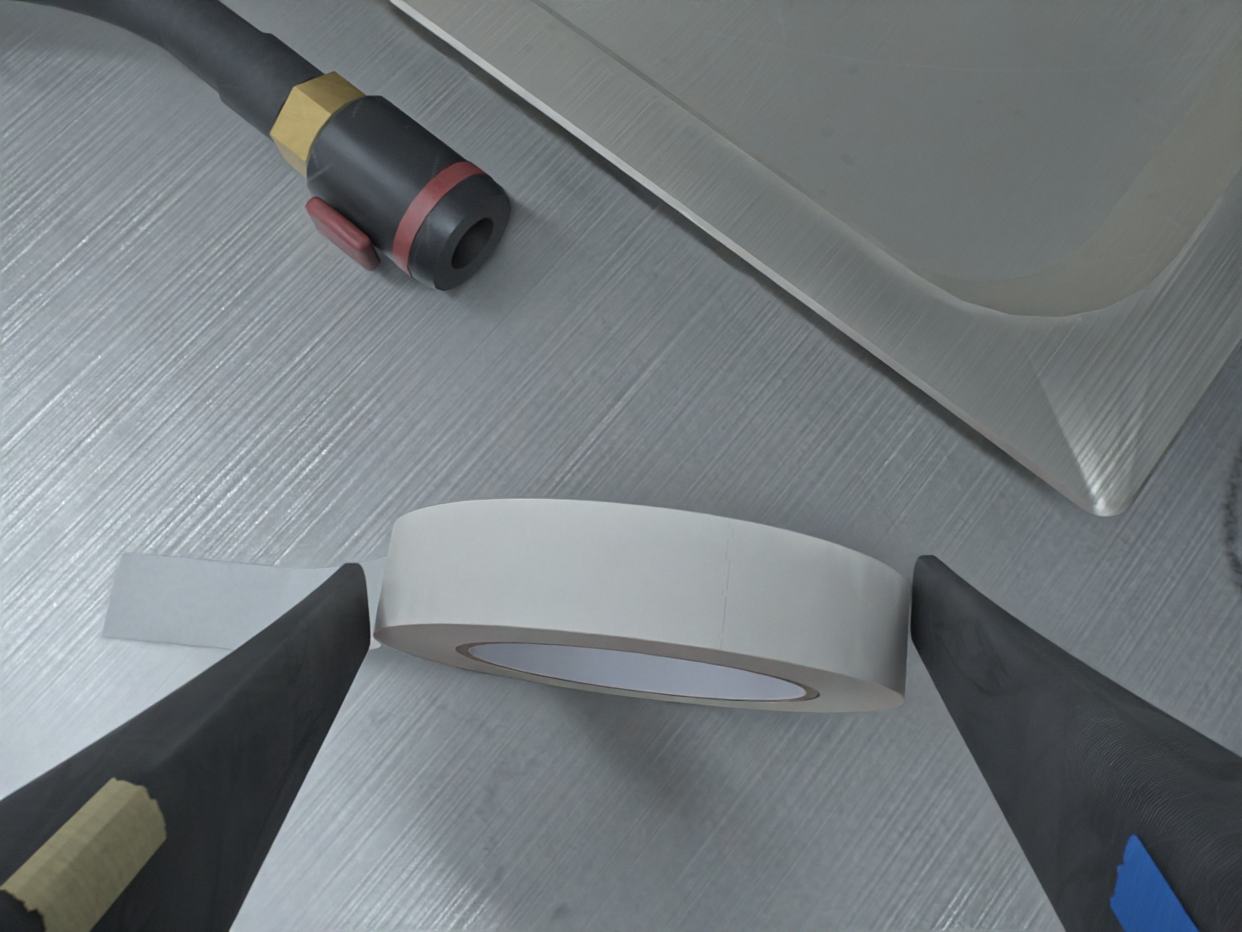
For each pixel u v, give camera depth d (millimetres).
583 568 130
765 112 239
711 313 229
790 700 175
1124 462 190
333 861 195
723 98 240
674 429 221
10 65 242
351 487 215
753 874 196
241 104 219
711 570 130
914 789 202
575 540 132
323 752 200
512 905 194
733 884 196
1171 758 90
